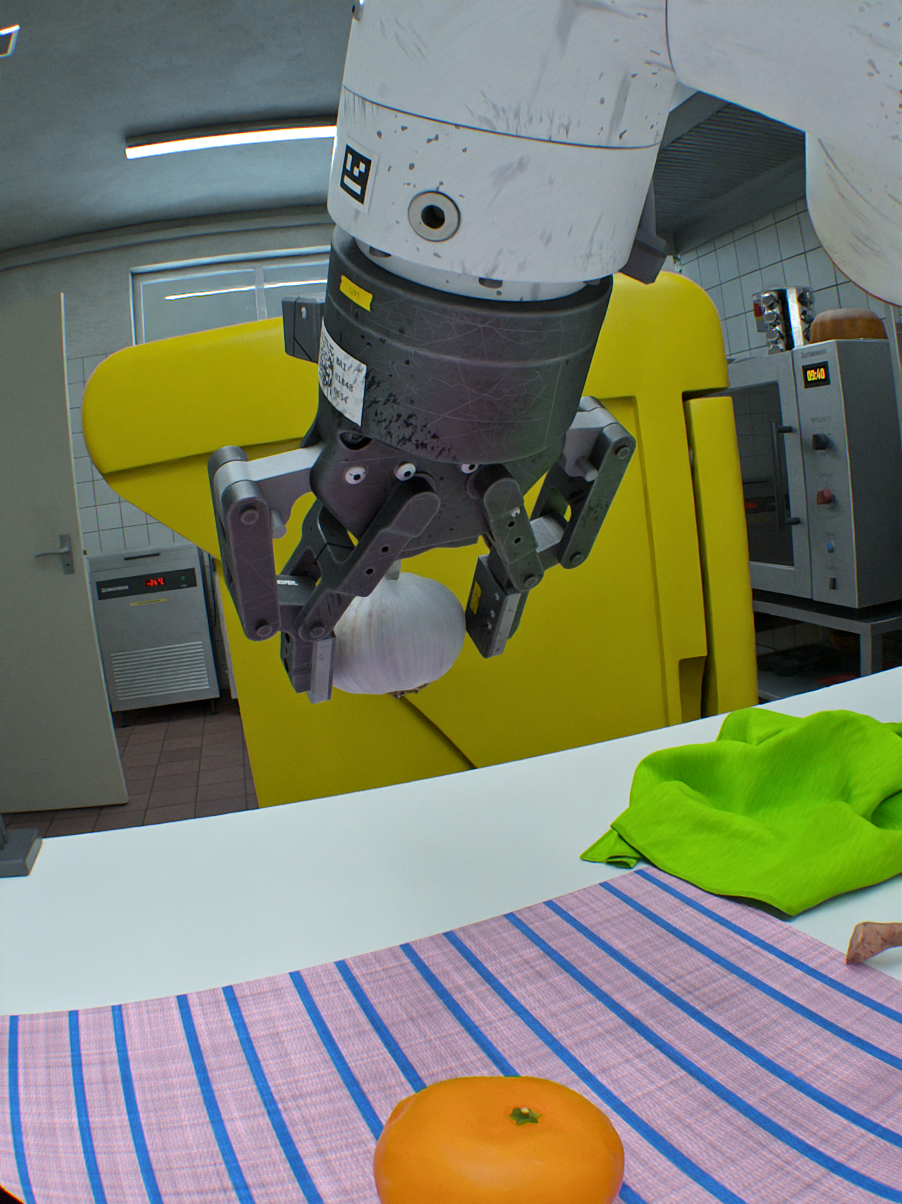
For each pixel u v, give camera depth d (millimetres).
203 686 4463
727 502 869
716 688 897
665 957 343
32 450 2979
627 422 875
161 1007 331
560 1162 177
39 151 3211
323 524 277
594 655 907
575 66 148
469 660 908
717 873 412
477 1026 310
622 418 875
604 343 849
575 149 163
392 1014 324
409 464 245
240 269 5070
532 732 918
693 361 851
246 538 237
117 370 855
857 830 376
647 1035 289
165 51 2613
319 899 440
